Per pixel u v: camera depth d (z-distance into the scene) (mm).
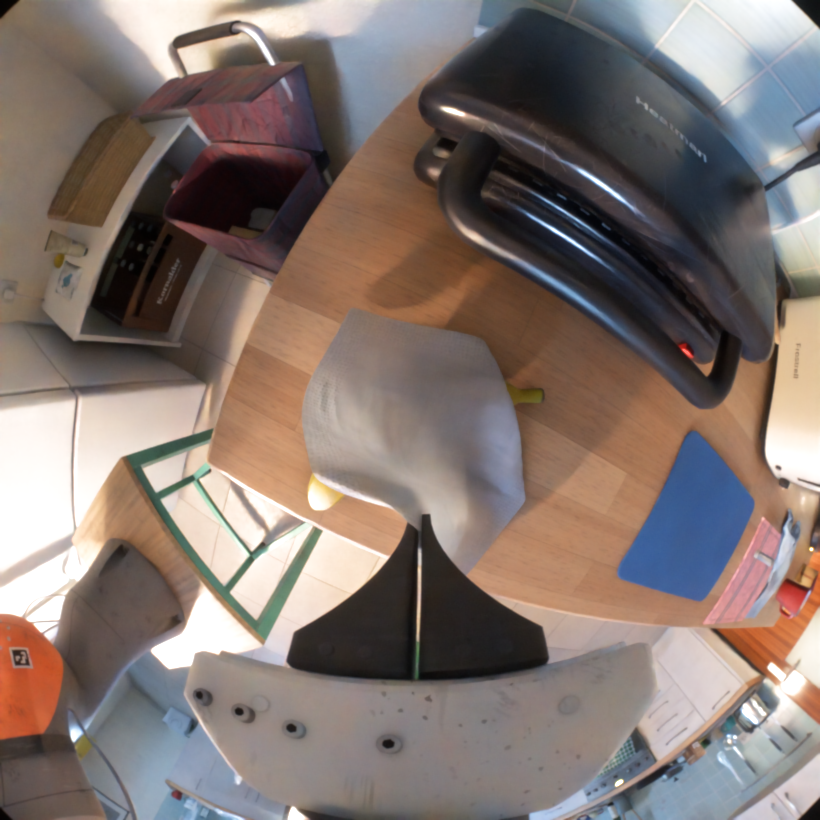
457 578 103
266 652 1294
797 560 272
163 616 372
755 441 235
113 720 916
